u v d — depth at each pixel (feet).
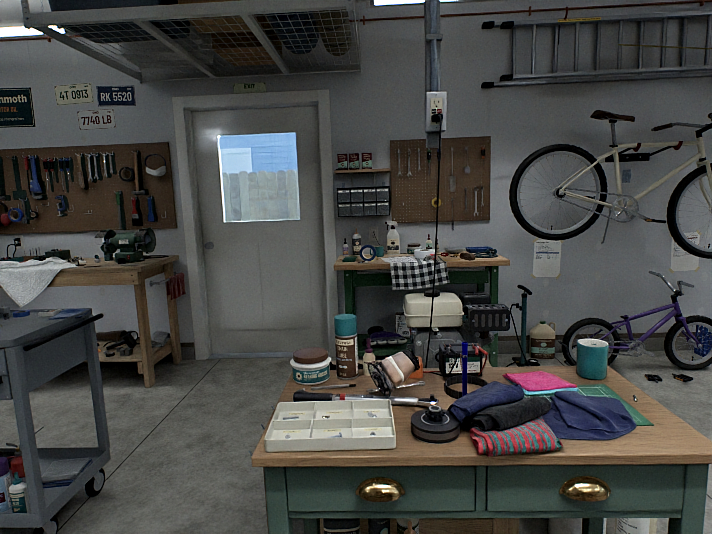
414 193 11.843
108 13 7.633
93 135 12.072
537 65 11.315
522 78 11.056
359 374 4.494
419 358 4.453
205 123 12.202
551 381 4.009
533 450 2.999
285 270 12.700
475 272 10.439
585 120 11.460
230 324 13.011
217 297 12.921
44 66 11.858
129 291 12.682
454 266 10.292
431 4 4.201
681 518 3.126
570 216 11.833
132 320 12.807
